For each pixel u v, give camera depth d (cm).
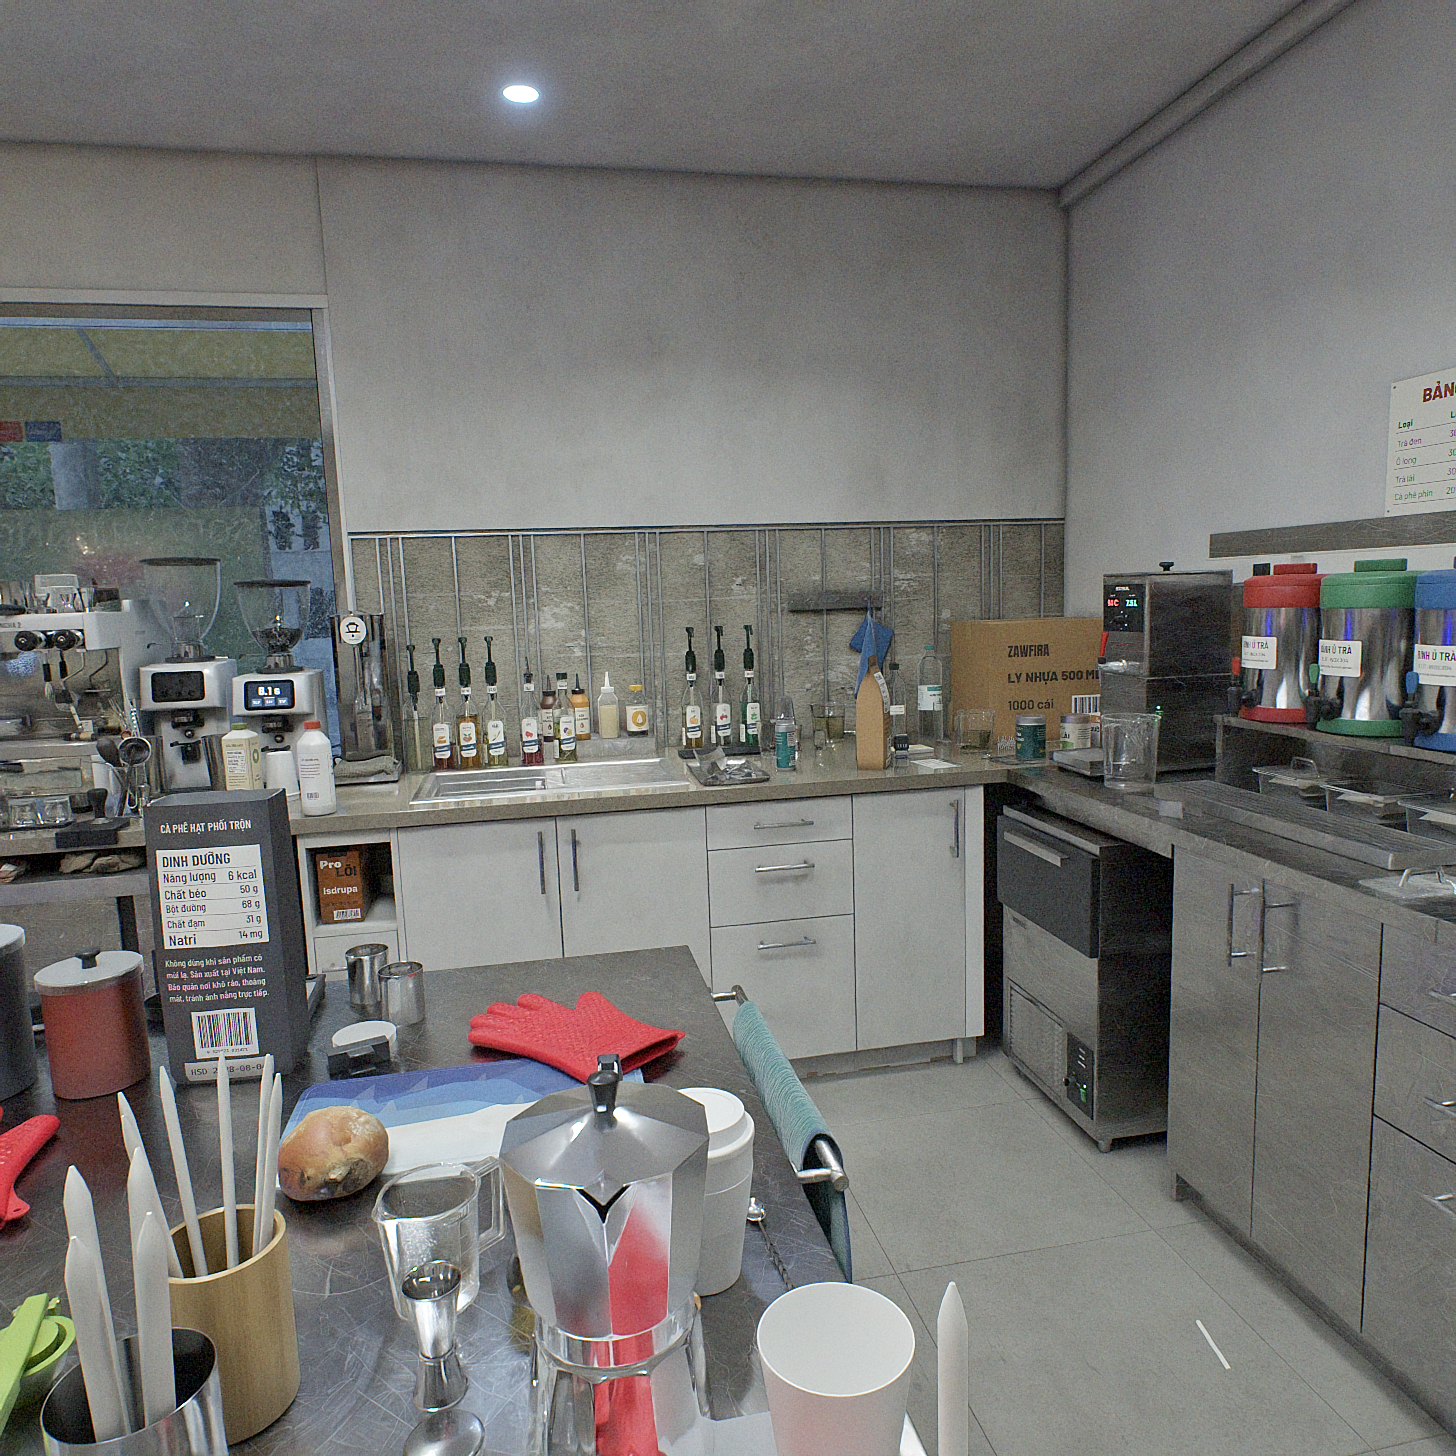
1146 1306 200.9
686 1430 61.6
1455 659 184.7
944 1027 301.0
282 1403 69.0
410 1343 75.5
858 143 316.0
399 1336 76.2
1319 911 182.8
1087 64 272.5
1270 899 194.9
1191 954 219.8
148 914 249.6
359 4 234.2
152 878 114.7
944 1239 223.6
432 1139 103.6
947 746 336.0
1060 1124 269.5
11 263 299.7
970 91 285.2
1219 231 285.0
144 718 293.2
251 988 117.0
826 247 345.1
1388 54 227.9
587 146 311.7
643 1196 57.5
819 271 345.6
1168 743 274.5
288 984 119.3
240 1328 66.3
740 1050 131.4
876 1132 268.6
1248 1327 194.4
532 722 320.7
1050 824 265.1
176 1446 54.6
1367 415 239.3
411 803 270.2
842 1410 54.1
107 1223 91.6
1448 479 218.6
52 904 245.0
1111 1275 210.2
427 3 234.7
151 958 251.0
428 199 318.7
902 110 295.2
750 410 346.7
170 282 308.5
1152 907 246.4
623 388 337.5
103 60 254.2
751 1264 83.1
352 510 325.4
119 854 257.6
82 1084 115.0
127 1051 117.5
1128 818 233.2
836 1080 297.8
